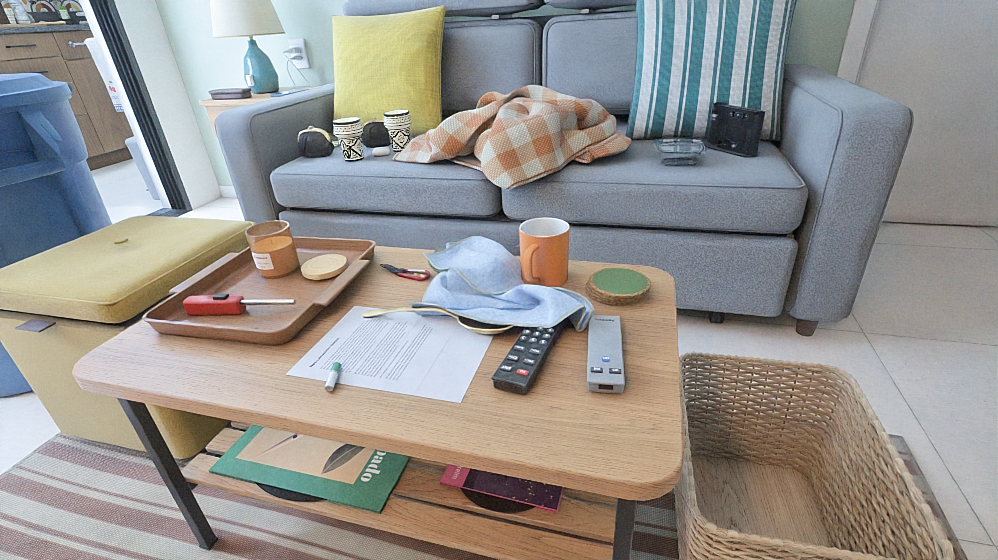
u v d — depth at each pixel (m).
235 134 1.440
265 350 0.673
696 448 0.963
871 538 0.689
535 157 1.208
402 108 1.627
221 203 2.609
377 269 0.872
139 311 0.871
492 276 0.752
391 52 1.598
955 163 1.748
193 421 1.002
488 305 0.720
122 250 1.019
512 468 0.487
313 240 0.941
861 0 1.558
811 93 1.223
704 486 0.906
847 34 1.608
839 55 1.649
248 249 0.915
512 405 0.551
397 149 1.517
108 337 0.868
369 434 0.527
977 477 0.907
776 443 0.915
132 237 1.076
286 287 0.824
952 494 0.879
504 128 1.210
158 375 0.638
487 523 0.696
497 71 1.672
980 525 0.826
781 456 0.925
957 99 1.661
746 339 1.312
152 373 0.642
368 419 0.545
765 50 1.312
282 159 1.550
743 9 1.314
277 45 2.194
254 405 0.576
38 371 0.989
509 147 1.204
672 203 1.167
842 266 1.141
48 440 1.119
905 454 0.950
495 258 0.764
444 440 0.512
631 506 0.509
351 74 1.655
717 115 1.314
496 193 1.306
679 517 0.796
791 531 0.821
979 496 0.873
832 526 0.799
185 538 0.882
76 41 3.210
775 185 1.103
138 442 1.020
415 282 0.821
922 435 0.998
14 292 0.889
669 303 0.719
